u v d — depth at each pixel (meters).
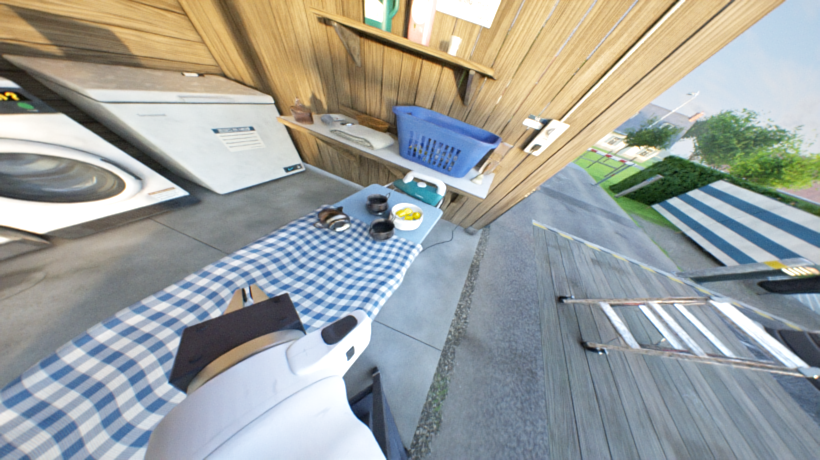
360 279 0.399
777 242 2.549
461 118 0.963
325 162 1.769
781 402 1.339
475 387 0.913
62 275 0.810
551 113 0.804
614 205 4.071
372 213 0.563
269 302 0.170
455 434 0.773
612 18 0.557
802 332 1.833
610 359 1.227
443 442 0.747
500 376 0.978
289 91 1.232
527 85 0.758
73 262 0.854
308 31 0.893
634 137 11.857
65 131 0.728
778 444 1.106
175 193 1.128
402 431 0.736
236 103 1.111
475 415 0.834
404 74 0.892
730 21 0.495
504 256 1.732
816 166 7.484
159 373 0.233
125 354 0.237
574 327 1.343
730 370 1.435
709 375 1.346
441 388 0.874
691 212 3.669
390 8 0.665
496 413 0.860
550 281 1.644
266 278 0.349
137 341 0.248
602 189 4.931
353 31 0.797
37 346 0.654
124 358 0.234
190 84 1.004
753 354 1.649
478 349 1.050
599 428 0.925
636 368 1.229
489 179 1.044
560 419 0.909
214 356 0.117
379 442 0.384
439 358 0.964
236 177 1.354
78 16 0.833
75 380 0.213
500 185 1.225
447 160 0.892
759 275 1.996
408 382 0.855
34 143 0.684
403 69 0.876
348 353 0.141
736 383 1.358
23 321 0.687
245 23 0.972
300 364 0.109
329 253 0.426
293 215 1.413
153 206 1.083
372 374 0.842
